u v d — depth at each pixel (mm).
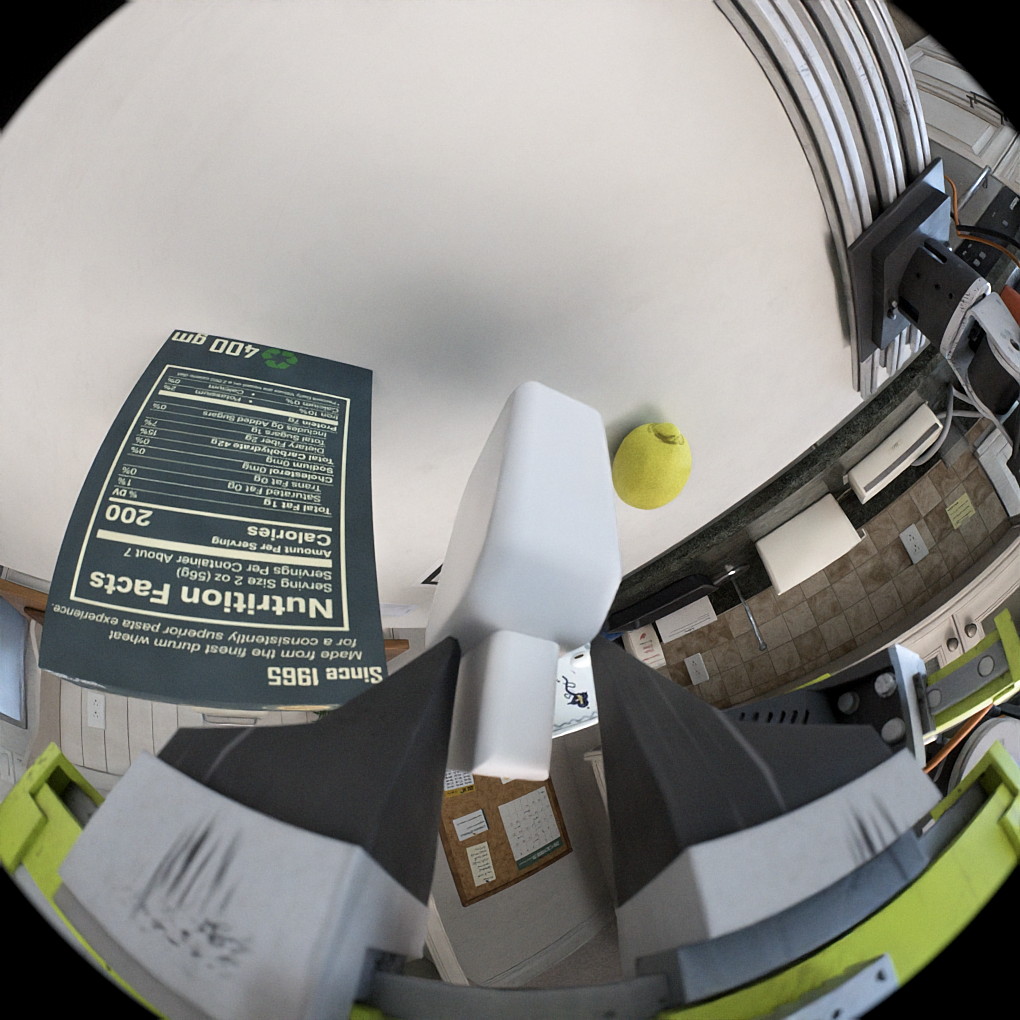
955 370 132
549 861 1063
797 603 947
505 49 74
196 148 67
